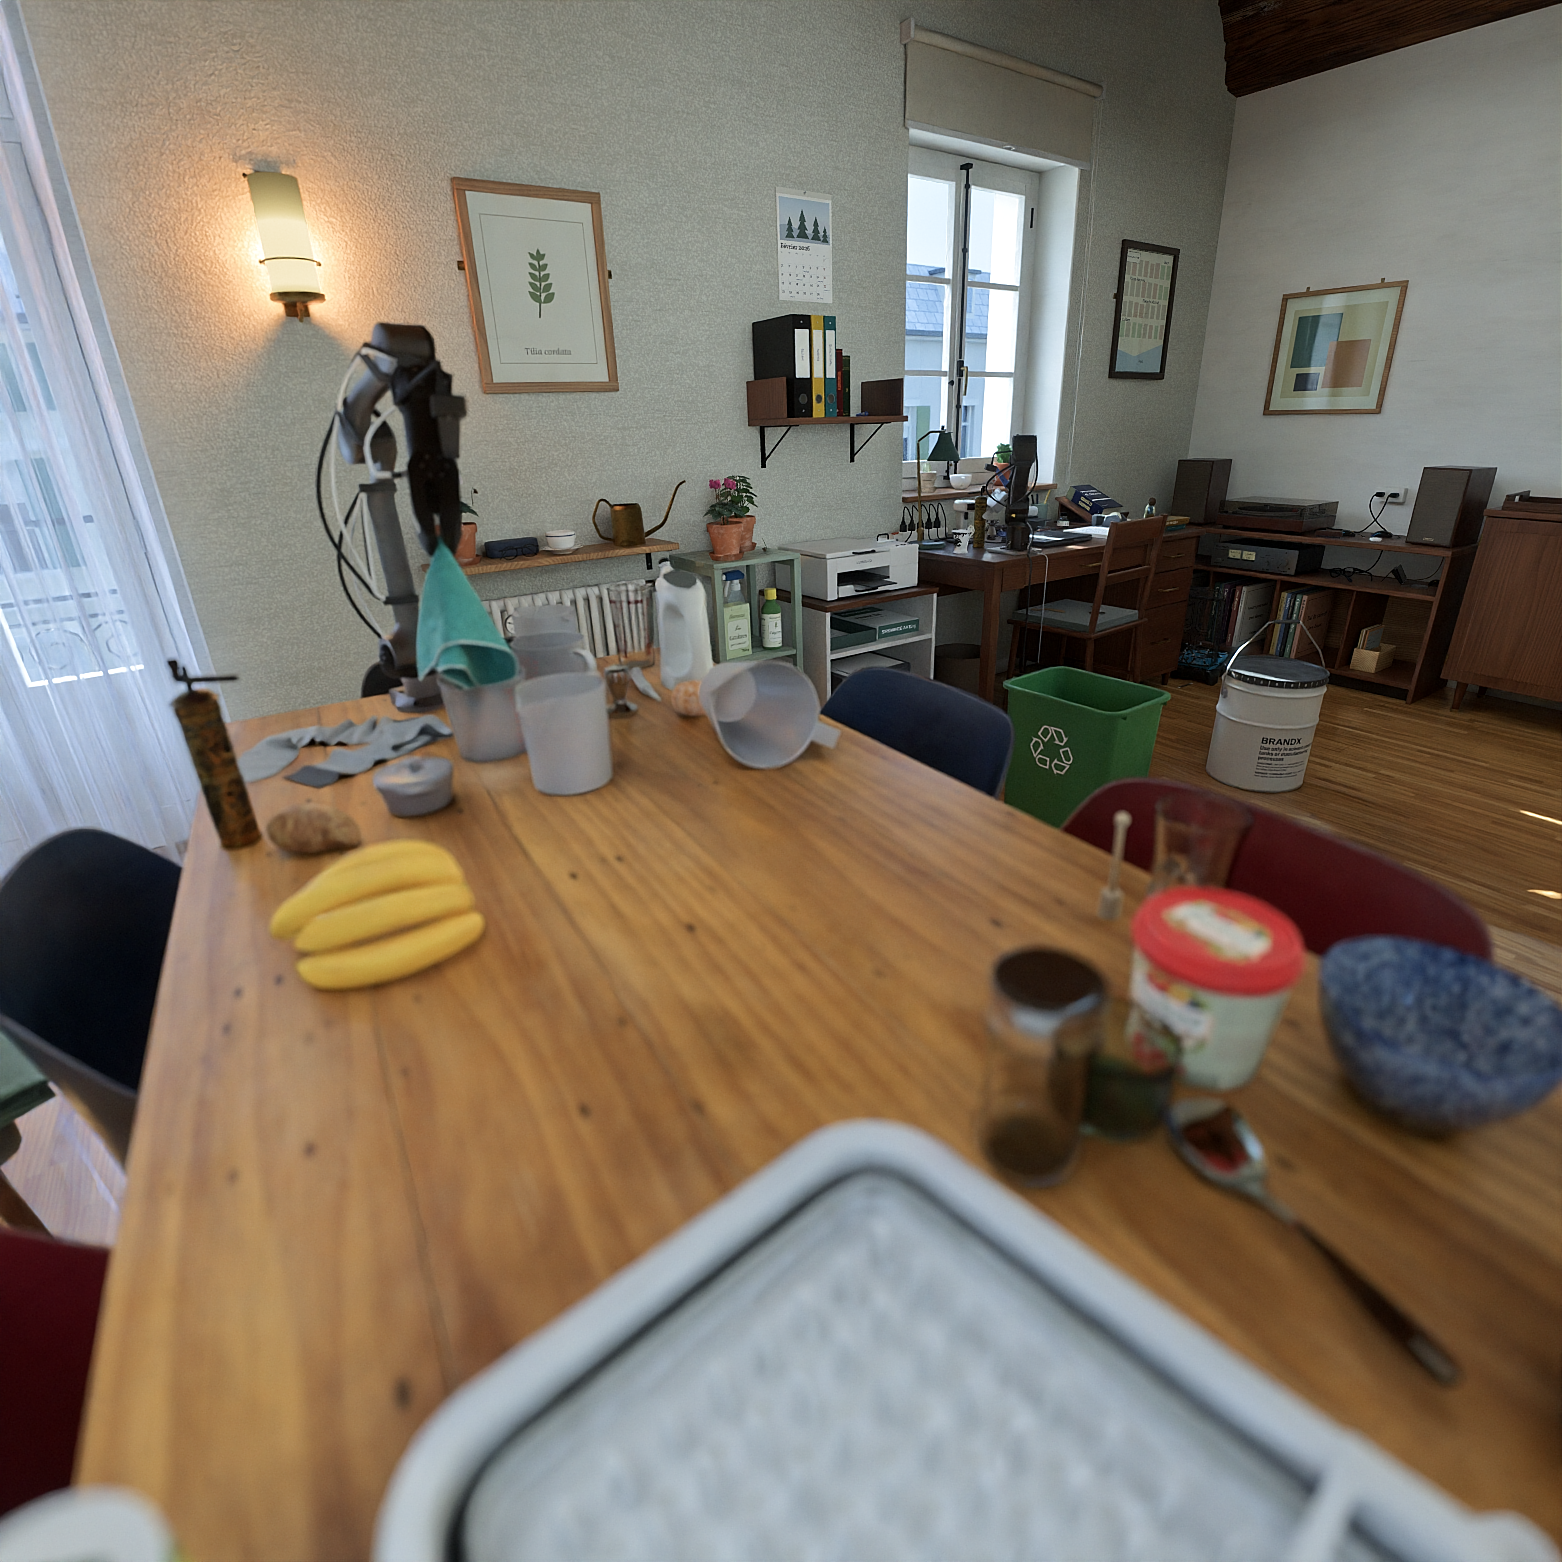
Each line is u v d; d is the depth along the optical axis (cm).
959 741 134.3
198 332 200.4
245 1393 40.7
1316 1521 28.8
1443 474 331.4
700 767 117.0
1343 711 351.4
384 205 213.6
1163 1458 33.8
